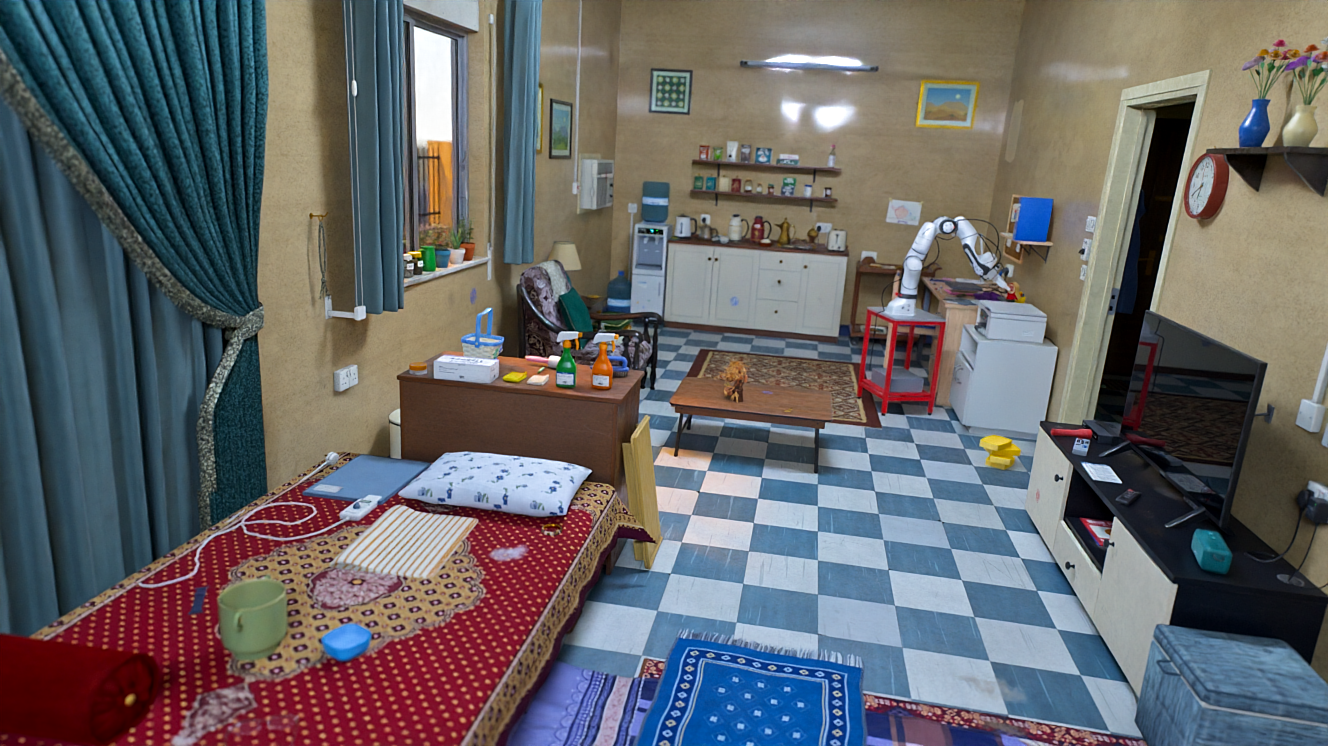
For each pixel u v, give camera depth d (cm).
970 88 767.8
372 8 332.4
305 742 181.7
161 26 230.4
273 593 216.1
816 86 790.5
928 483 465.8
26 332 219.4
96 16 207.5
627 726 254.7
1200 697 231.1
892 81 778.3
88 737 172.3
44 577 224.2
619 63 816.2
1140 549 284.8
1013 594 349.7
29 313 219.5
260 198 281.0
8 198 210.9
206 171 260.7
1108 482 334.7
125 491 254.4
